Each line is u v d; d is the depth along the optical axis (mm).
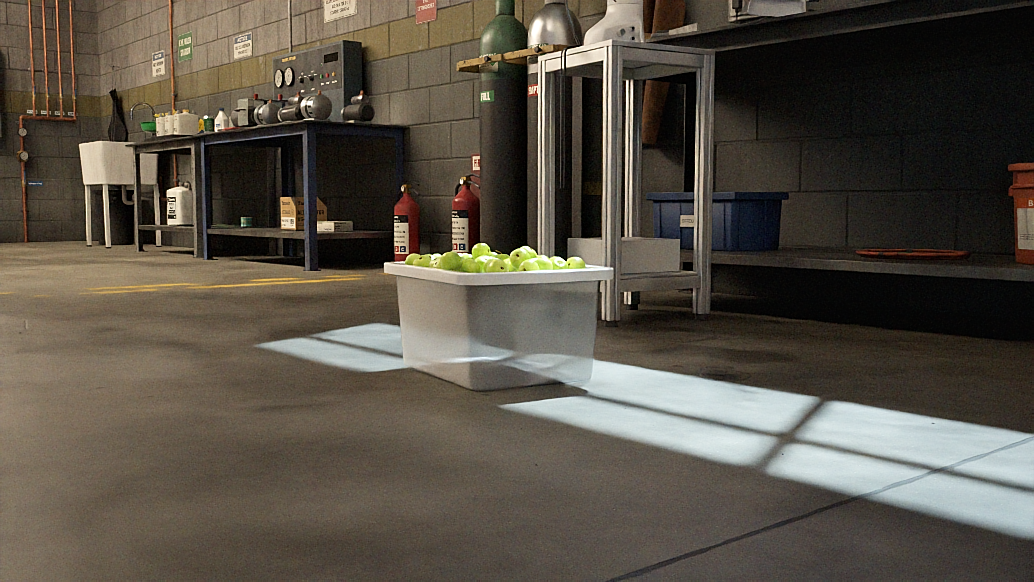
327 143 6330
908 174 3381
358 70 5938
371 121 5968
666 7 4056
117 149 8079
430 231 5567
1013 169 2654
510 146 4628
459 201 5000
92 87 9688
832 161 3600
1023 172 2630
